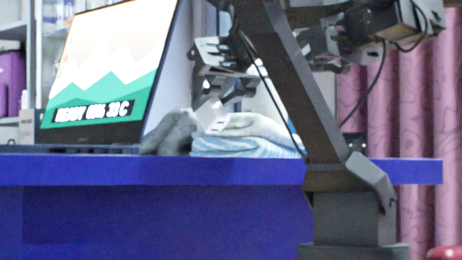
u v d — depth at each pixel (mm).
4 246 1598
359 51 1571
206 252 1694
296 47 1292
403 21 1423
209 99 1723
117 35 1910
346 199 1379
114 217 1622
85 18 2038
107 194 1618
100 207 1612
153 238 1651
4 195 1601
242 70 1662
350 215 1375
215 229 1702
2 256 1603
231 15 1684
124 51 1870
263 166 1640
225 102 1736
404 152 4897
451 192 4702
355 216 1370
